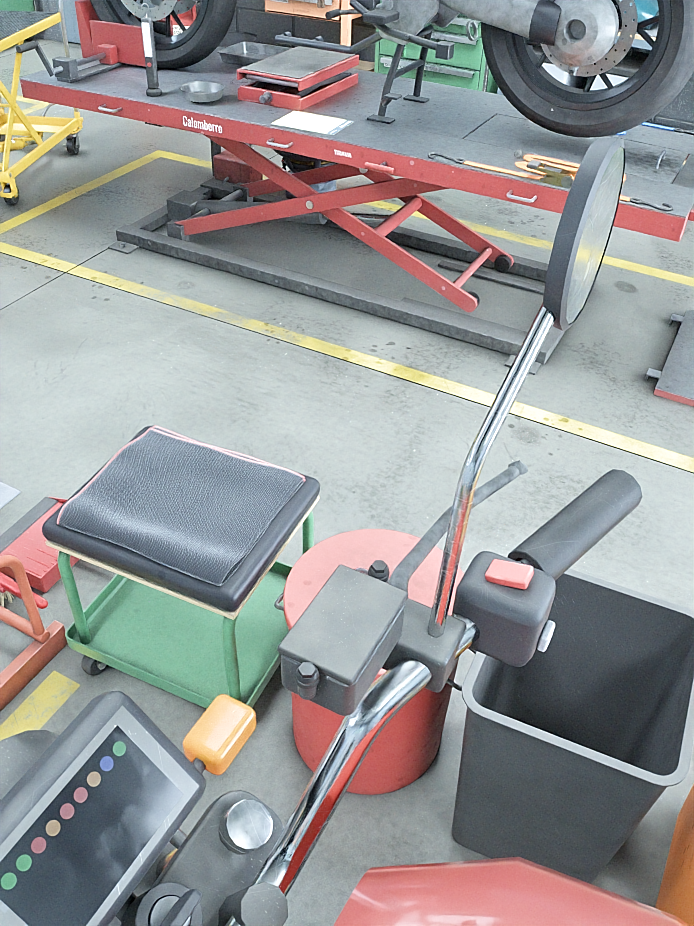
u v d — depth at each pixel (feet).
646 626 4.175
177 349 8.393
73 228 10.580
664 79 6.983
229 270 9.680
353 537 4.606
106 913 1.333
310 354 8.399
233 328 8.747
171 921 1.328
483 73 12.867
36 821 1.306
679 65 6.885
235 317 8.924
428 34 8.295
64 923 1.280
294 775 4.833
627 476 1.886
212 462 4.909
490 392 7.982
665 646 4.193
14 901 1.244
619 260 10.376
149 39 8.365
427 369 8.257
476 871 1.488
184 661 5.108
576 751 3.423
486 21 7.196
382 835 4.566
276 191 10.777
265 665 5.108
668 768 3.537
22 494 6.636
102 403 7.634
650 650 4.250
